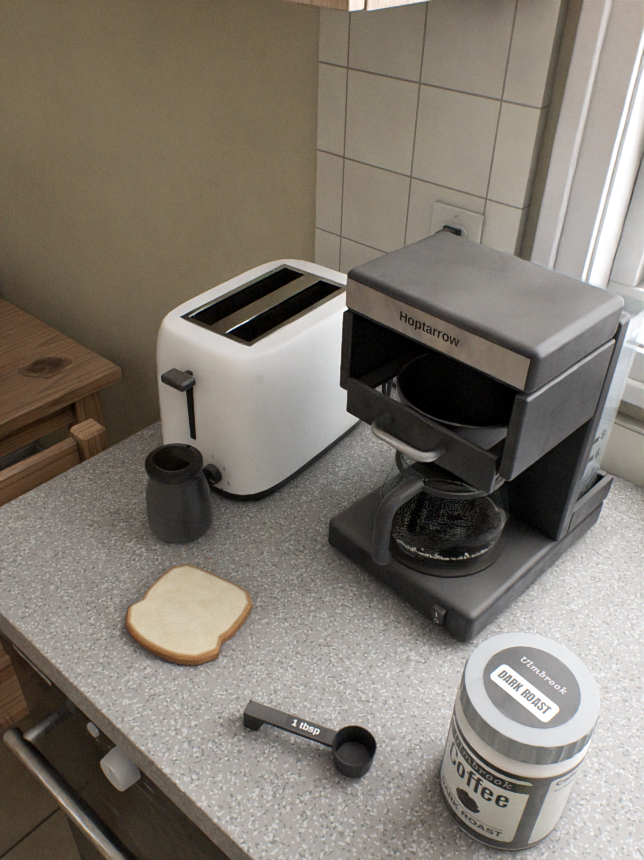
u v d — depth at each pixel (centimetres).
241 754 64.3
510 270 64.9
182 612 74.6
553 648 56.2
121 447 97.0
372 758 62.0
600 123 78.2
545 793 53.3
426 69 87.4
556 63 79.3
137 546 83.2
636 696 69.7
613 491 92.4
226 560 81.9
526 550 77.8
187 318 84.6
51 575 79.6
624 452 92.6
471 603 72.1
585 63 75.9
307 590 78.8
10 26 140.4
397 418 67.1
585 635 75.1
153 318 152.5
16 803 152.3
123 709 67.4
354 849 58.3
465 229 92.8
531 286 62.6
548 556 78.5
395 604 77.6
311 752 64.6
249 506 88.8
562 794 54.7
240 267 127.7
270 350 80.0
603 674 71.5
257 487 87.7
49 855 144.6
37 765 85.7
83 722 83.0
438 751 64.9
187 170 125.7
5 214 174.1
